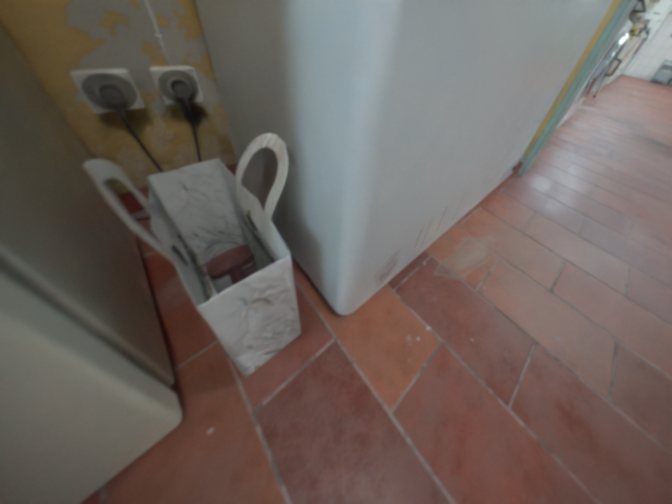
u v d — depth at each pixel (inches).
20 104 12.79
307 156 13.79
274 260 17.27
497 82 16.31
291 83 12.21
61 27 17.86
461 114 14.92
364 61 8.38
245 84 16.87
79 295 9.87
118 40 20.06
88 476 10.98
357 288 18.08
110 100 19.55
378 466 15.04
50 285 8.52
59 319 8.11
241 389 16.96
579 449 16.98
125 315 13.11
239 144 23.70
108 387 9.36
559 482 15.59
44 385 7.58
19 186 9.40
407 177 14.20
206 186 20.09
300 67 11.10
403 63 8.94
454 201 24.89
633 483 16.03
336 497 13.89
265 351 17.39
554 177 48.33
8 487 8.51
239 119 20.79
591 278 29.27
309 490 13.95
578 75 35.50
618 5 30.70
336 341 20.13
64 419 8.66
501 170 34.53
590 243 34.25
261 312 14.56
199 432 15.08
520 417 17.90
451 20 9.59
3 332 6.27
